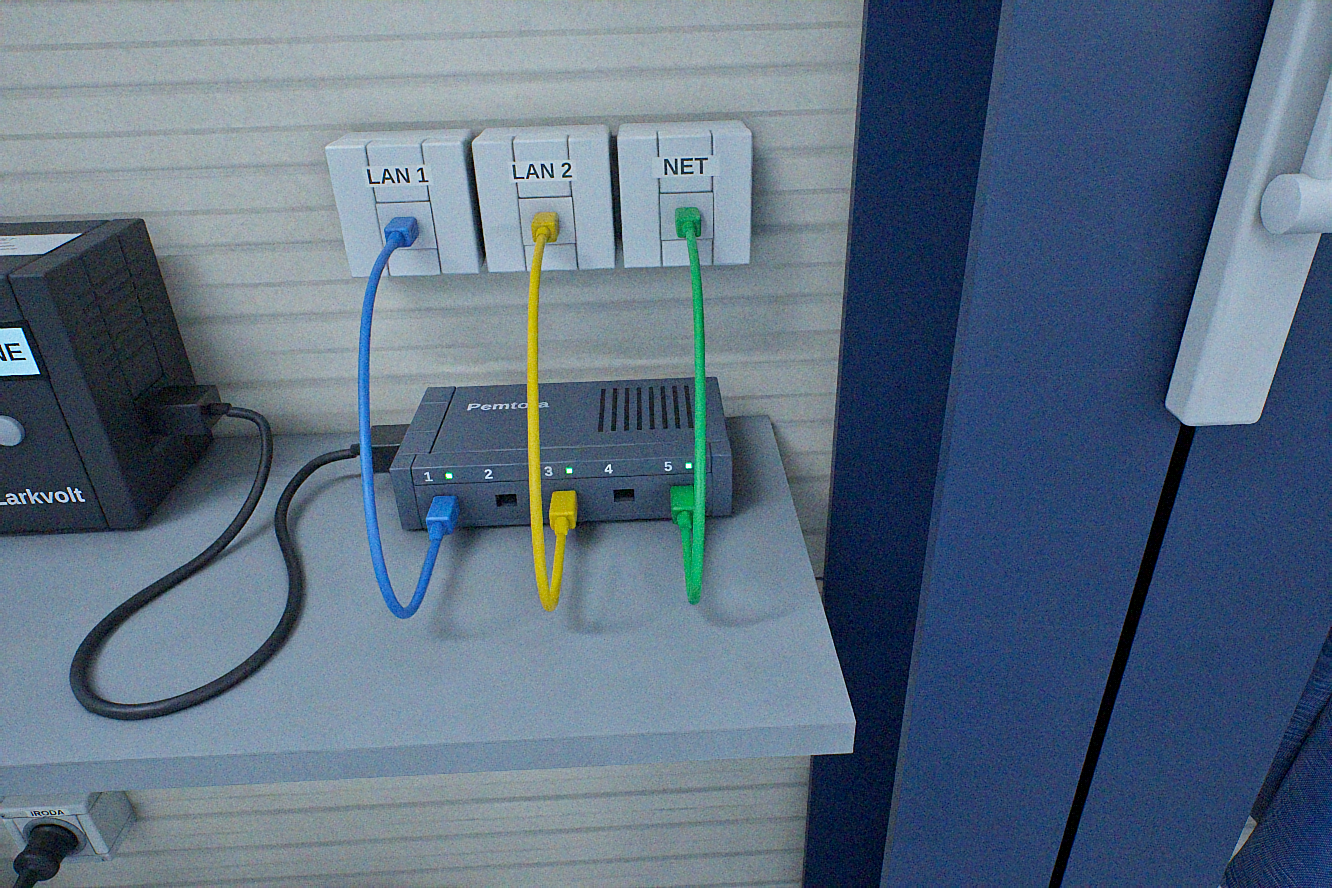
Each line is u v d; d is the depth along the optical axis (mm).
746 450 618
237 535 542
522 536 534
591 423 560
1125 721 503
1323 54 312
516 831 886
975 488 421
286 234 588
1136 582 454
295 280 603
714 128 540
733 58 548
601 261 556
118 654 452
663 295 620
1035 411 402
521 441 542
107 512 537
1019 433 408
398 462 523
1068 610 461
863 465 676
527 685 426
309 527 548
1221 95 339
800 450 685
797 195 591
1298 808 766
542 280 611
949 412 408
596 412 573
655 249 554
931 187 575
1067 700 493
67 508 535
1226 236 351
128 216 578
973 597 454
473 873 913
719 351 643
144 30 525
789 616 466
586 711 411
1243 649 480
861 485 684
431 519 505
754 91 557
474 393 601
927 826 540
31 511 535
